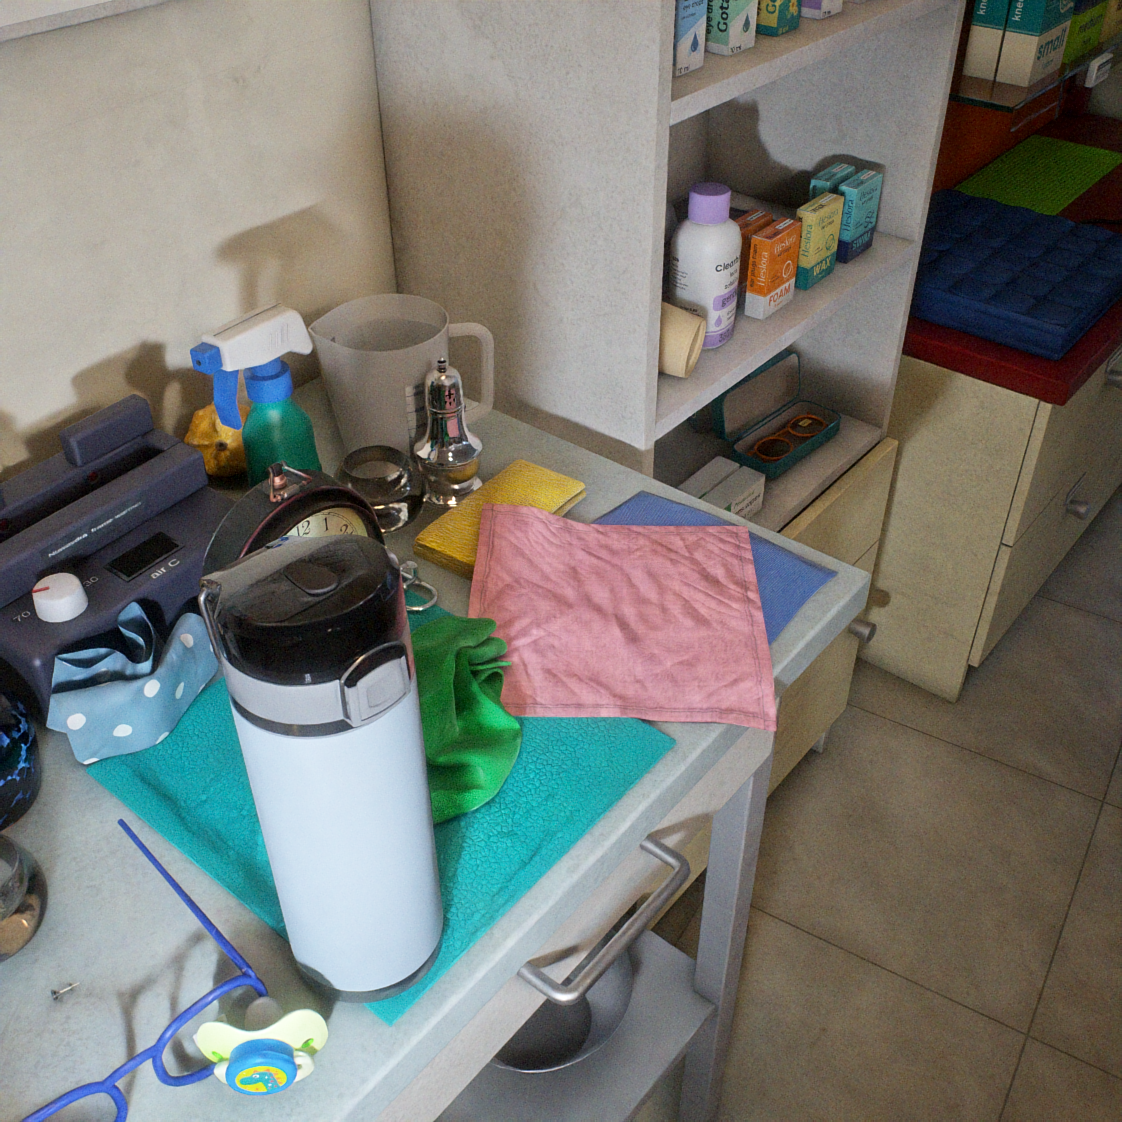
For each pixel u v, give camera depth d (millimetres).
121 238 908
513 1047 1181
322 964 580
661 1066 1167
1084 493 2054
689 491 1327
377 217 1107
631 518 938
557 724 760
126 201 899
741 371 1142
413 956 590
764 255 1168
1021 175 2180
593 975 729
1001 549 1775
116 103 861
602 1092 1147
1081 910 1655
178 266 958
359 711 469
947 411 1718
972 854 1734
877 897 1677
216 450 947
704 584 872
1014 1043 1499
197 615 777
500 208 1019
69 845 690
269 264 1030
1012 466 1693
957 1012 1535
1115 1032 1509
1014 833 1763
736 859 1071
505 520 902
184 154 922
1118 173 2196
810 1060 1485
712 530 923
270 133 977
